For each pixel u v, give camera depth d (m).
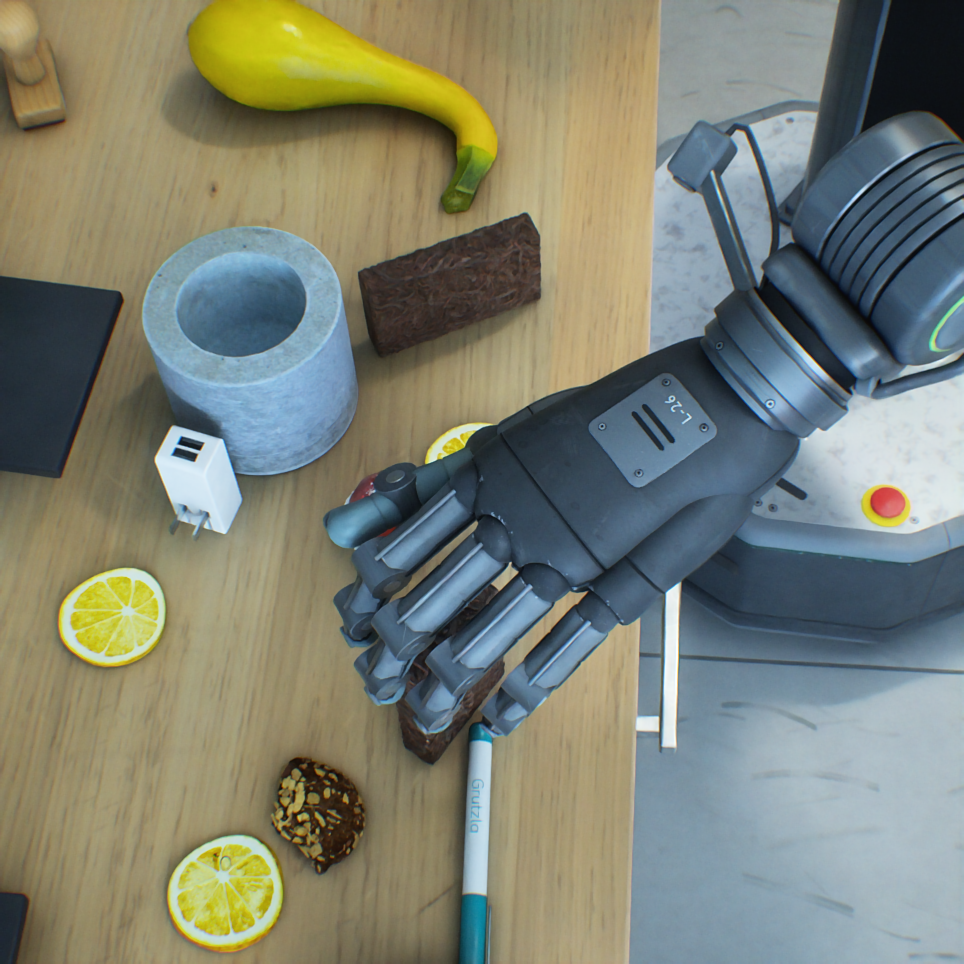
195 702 0.861
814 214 0.649
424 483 0.702
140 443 0.940
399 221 1.012
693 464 0.657
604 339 0.965
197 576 0.897
